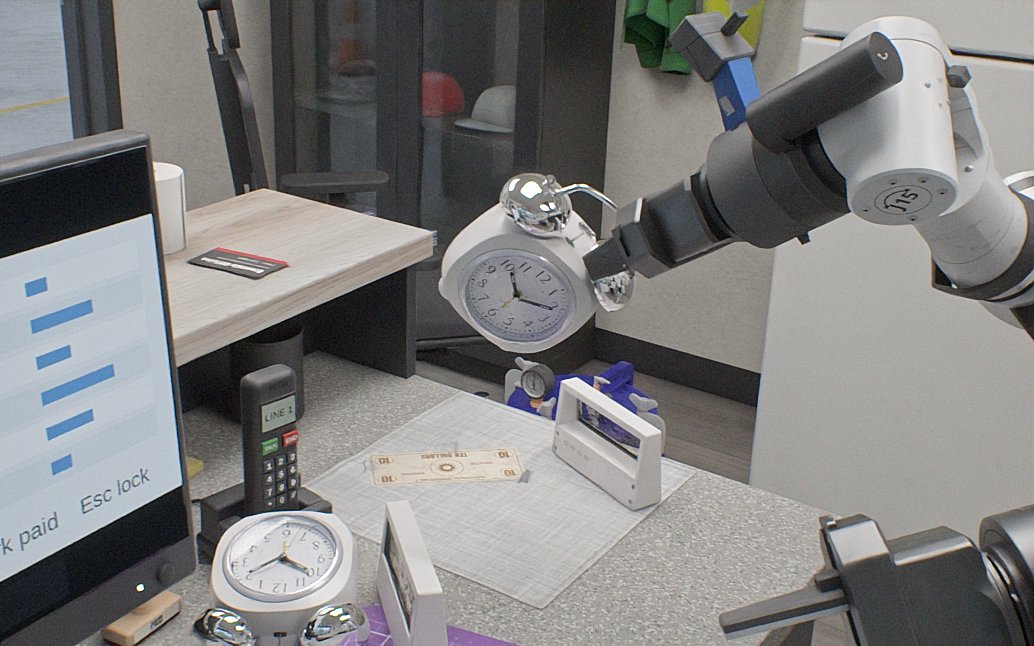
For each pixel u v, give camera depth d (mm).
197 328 1199
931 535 651
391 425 1427
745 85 903
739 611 655
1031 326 970
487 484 1313
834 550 638
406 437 1400
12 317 822
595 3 3379
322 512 1178
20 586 862
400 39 3447
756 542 1235
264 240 1427
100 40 3440
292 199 1567
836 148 827
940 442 2595
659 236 933
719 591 1158
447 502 1278
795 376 2728
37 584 873
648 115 3516
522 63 3258
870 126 811
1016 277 947
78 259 856
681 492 1316
